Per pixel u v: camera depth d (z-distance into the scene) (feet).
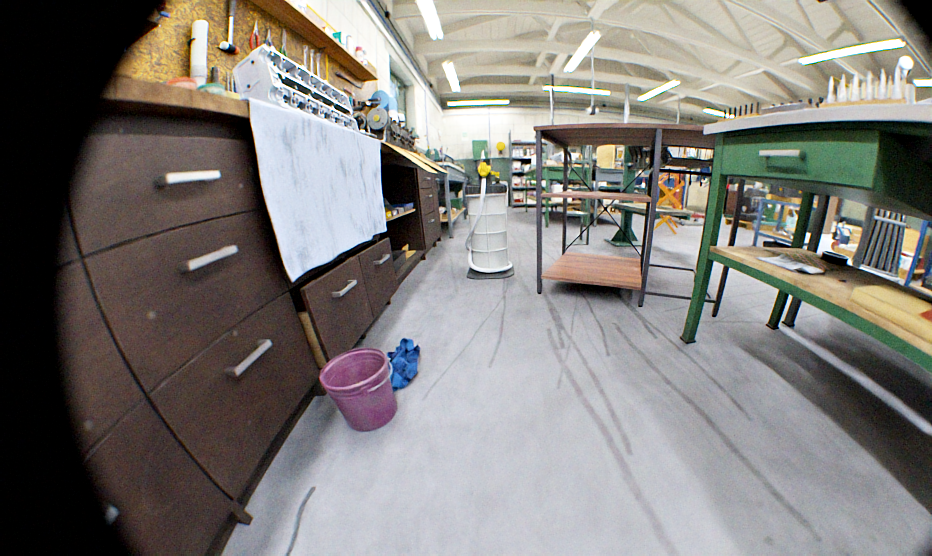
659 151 3.579
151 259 0.847
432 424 2.378
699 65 16.616
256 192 1.677
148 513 0.561
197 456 0.993
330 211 2.684
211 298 1.289
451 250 8.756
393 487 1.768
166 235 0.936
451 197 16.742
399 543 1.393
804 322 3.921
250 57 1.478
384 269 4.165
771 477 1.649
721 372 2.930
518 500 1.735
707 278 3.169
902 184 1.179
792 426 2.057
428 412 2.515
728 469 1.800
